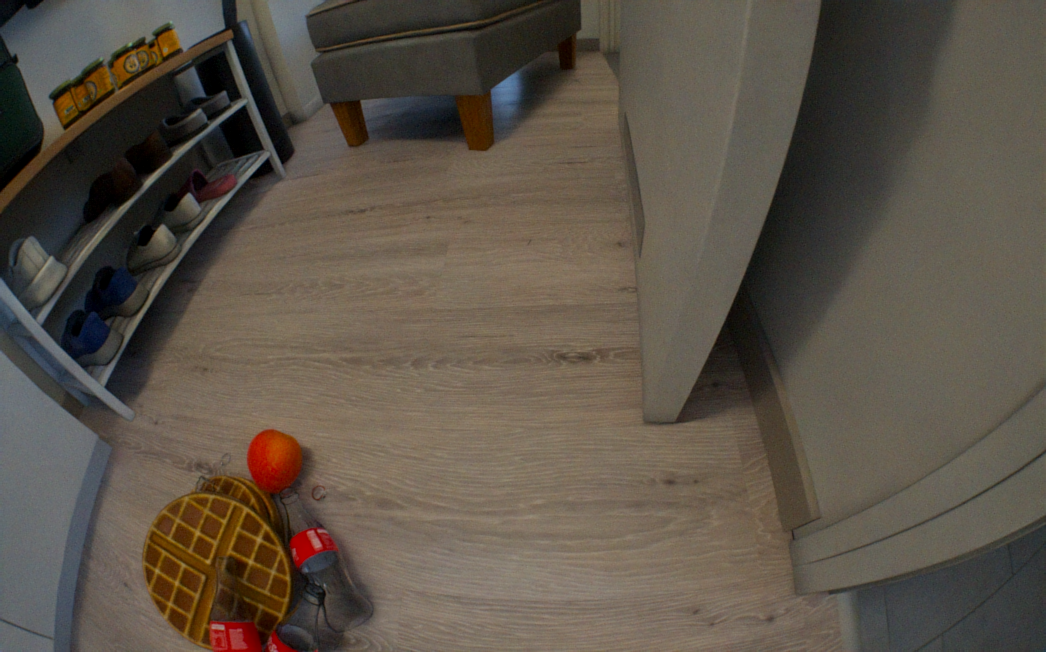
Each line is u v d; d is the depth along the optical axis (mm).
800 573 281
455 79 768
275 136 993
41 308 306
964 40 95
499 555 353
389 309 592
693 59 224
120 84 457
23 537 158
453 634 299
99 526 326
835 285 290
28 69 230
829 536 251
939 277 165
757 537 331
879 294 230
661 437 423
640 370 485
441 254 667
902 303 204
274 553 303
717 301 270
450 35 701
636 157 577
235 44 741
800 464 324
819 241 311
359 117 997
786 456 349
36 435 245
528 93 1187
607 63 1399
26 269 259
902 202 194
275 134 991
